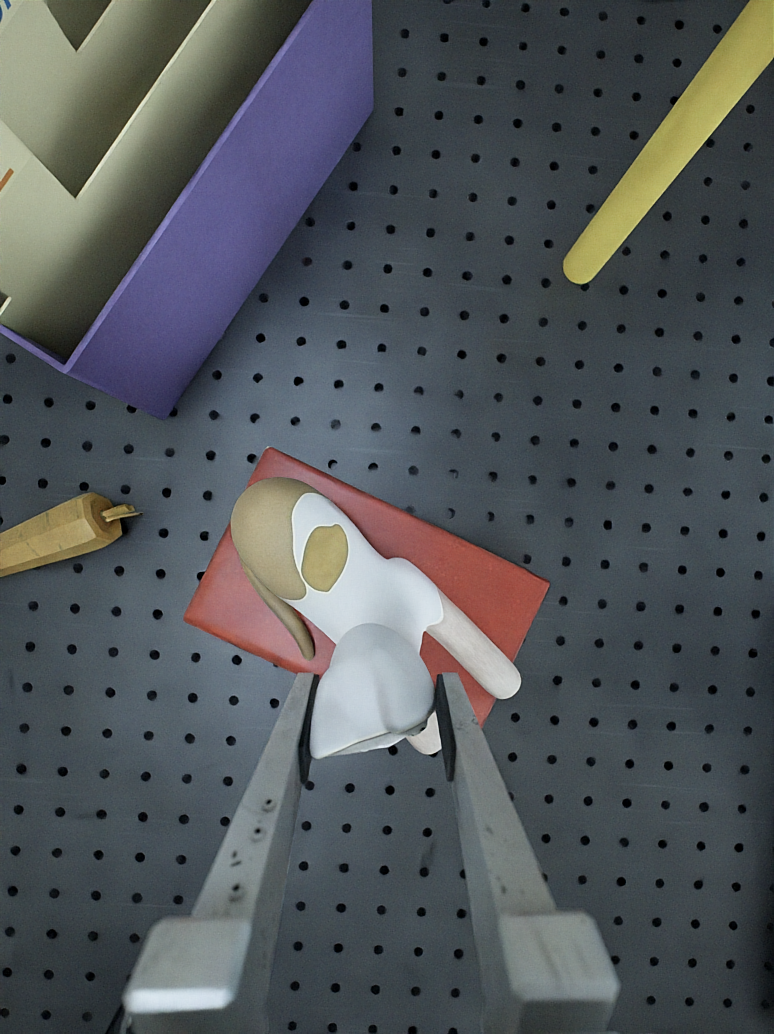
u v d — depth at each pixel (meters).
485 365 0.273
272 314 0.270
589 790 0.274
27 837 0.264
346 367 0.271
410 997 0.271
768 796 0.278
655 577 0.276
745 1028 0.277
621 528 0.275
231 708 0.268
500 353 0.274
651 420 0.276
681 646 0.276
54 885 0.265
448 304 0.273
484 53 0.274
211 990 0.067
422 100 0.273
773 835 0.278
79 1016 0.265
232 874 0.086
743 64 0.145
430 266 0.273
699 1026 0.276
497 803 0.103
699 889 0.276
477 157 0.276
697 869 0.276
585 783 0.274
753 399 0.278
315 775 0.269
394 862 0.271
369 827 0.270
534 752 0.273
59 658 0.265
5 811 0.264
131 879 0.266
